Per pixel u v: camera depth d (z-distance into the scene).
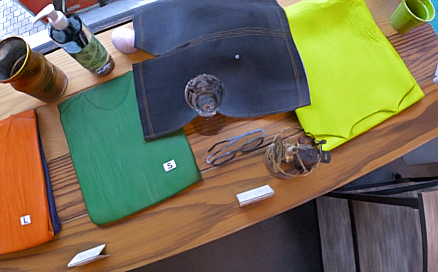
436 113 0.533
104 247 0.477
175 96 0.544
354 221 0.748
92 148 0.519
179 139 0.516
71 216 0.494
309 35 0.569
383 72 0.542
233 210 0.492
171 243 0.478
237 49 0.504
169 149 0.513
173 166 0.501
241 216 0.488
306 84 0.504
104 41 0.604
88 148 0.518
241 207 0.493
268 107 0.528
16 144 0.508
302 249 1.139
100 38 0.607
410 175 1.212
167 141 0.518
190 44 0.536
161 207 0.497
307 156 0.378
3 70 0.464
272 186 0.502
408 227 0.730
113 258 0.471
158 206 0.497
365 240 0.728
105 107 0.551
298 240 1.151
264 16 0.540
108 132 0.531
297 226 1.169
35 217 0.458
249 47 0.509
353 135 0.515
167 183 0.494
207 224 0.486
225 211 0.492
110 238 0.482
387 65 0.539
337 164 0.510
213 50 0.517
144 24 0.601
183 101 0.545
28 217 0.459
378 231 0.733
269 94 0.525
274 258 1.133
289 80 0.511
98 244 0.479
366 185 1.078
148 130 0.524
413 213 0.742
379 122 0.525
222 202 0.497
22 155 0.500
